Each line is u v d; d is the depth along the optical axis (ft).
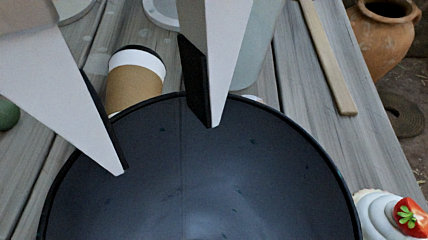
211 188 0.680
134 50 1.159
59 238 0.363
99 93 1.305
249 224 0.713
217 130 0.516
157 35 1.558
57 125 0.270
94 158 0.315
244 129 0.495
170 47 1.511
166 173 0.604
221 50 0.317
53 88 0.248
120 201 0.548
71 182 0.382
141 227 0.701
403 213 0.799
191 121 0.498
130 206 0.595
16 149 1.127
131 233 0.669
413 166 4.123
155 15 1.597
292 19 1.707
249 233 0.739
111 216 0.540
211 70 0.326
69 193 0.383
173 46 1.517
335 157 1.187
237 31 0.313
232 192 0.664
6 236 0.962
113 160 0.331
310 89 1.397
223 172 0.617
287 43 1.583
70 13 1.526
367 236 0.864
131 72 1.111
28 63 0.228
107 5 1.674
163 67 1.226
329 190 0.403
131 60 1.139
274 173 0.523
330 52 1.521
